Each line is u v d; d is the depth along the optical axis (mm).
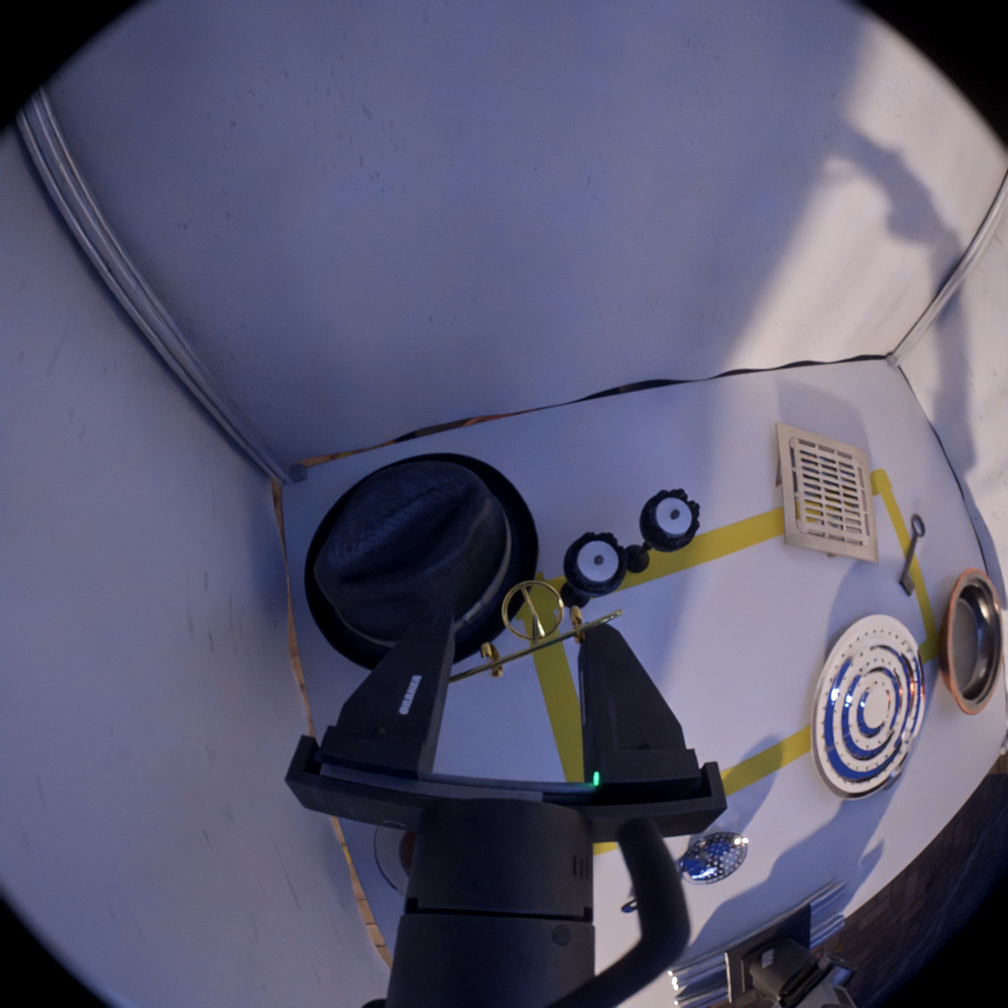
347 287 347
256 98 160
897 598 481
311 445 550
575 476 558
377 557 423
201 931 140
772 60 161
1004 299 291
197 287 287
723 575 508
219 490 394
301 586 514
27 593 133
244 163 203
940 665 426
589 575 374
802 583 499
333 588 398
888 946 601
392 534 432
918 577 489
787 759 419
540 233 340
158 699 226
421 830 115
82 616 177
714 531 528
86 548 197
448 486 437
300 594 511
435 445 578
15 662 111
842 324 540
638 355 549
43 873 59
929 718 404
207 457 385
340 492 558
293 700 439
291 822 332
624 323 480
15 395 133
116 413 237
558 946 74
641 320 483
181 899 145
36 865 58
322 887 316
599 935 350
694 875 372
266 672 406
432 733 157
